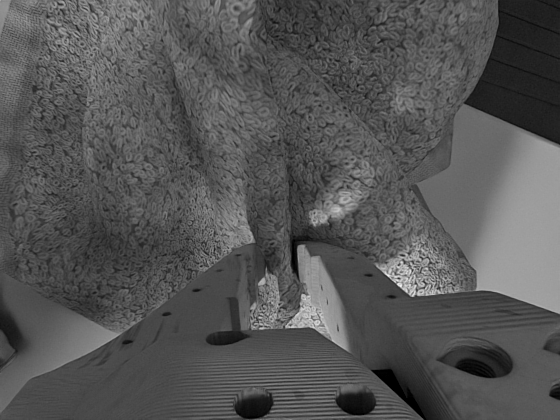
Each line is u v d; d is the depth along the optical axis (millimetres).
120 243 111
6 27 118
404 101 99
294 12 99
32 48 120
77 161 128
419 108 100
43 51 121
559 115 516
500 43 484
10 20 118
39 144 121
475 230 176
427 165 126
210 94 83
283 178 88
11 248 110
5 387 144
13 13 118
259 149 84
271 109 80
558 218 184
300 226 111
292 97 91
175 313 70
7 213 110
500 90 494
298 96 91
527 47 493
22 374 145
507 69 491
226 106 83
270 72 93
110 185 109
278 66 92
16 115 118
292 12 99
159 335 62
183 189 120
